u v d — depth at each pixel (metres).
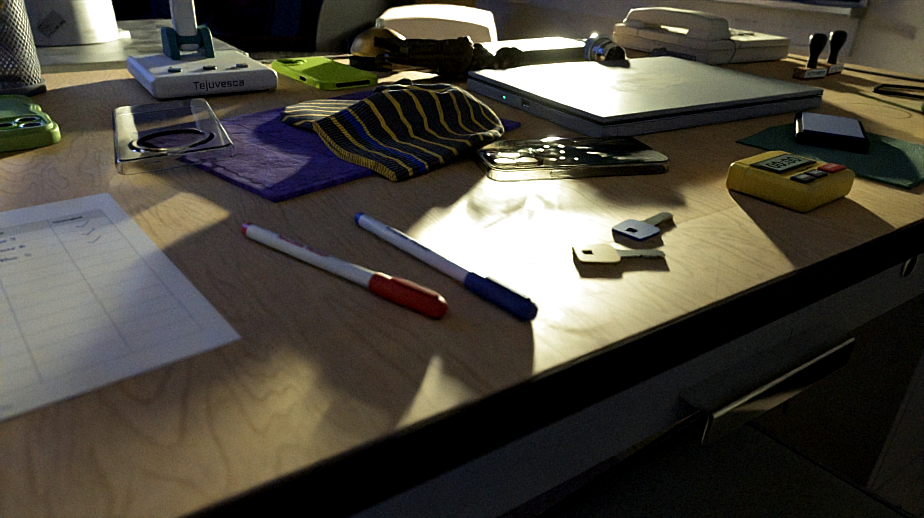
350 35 2.073
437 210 0.425
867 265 0.414
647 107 0.617
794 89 0.723
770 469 0.617
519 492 0.343
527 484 0.344
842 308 0.493
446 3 2.636
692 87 0.711
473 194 0.454
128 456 0.219
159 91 0.648
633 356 0.300
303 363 0.270
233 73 0.684
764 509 0.573
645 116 0.602
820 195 0.444
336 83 0.730
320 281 0.333
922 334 0.658
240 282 0.329
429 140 0.527
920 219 0.443
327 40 2.059
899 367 0.684
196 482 0.210
